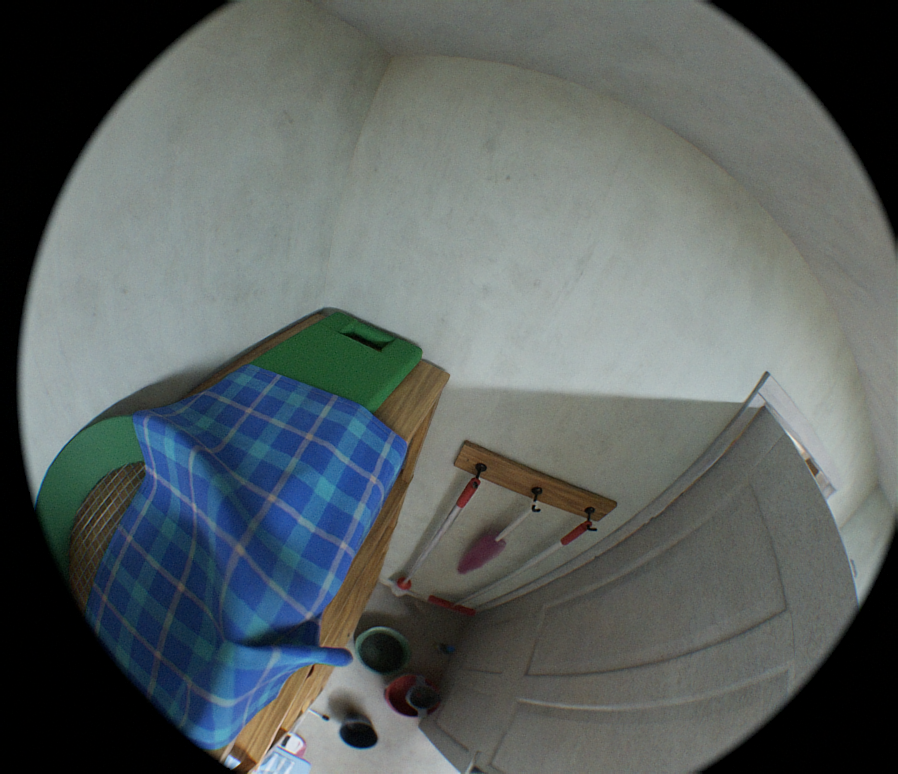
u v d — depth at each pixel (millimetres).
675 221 314
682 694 157
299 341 416
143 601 65
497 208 392
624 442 541
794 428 362
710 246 309
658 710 166
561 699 388
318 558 218
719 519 396
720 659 157
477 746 379
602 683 343
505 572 982
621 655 379
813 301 239
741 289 317
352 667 981
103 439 113
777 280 271
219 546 134
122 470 141
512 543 842
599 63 159
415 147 360
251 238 293
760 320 323
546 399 542
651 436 516
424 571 1195
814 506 162
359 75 240
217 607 103
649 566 529
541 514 725
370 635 1206
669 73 109
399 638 1207
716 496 435
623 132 265
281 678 118
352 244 480
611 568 666
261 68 105
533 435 594
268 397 308
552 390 529
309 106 221
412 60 255
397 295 514
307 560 209
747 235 266
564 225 378
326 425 314
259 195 261
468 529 856
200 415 237
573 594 754
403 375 460
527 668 632
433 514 860
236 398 283
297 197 333
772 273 272
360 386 390
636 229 345
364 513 283
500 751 311
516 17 113
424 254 461
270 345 427
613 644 431
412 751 560
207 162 149
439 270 470
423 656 1192
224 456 219
